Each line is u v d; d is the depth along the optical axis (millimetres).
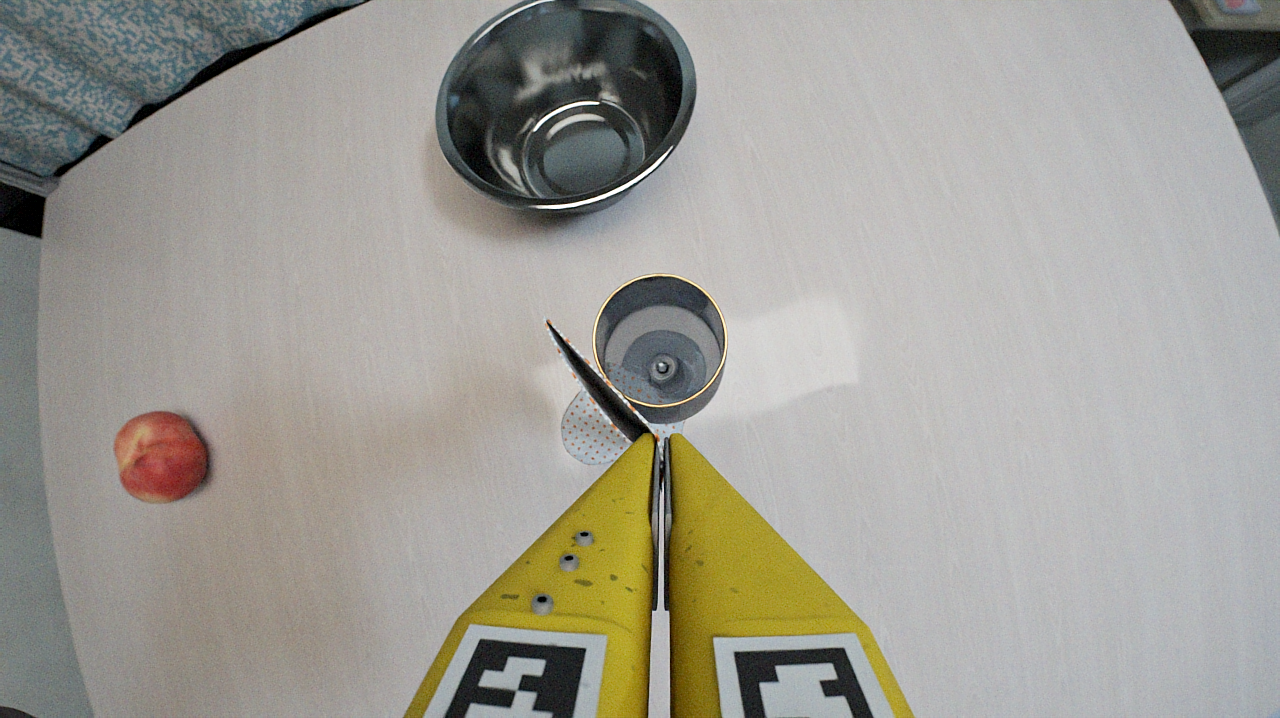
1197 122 360
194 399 409
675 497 84
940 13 393
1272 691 287
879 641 340
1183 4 591
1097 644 320
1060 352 352
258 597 381
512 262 395
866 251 374
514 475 376
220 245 425
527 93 377
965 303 363
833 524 353
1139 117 366
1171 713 301
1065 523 336
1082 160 367
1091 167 366
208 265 424
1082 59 378
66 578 403
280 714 367
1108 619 321
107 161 460
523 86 370
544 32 337
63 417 425
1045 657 324
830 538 352
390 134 420
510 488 375
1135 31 376
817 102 391
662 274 147
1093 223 360
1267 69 783
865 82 390
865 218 377
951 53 388
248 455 397
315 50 443
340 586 377
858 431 360
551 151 402
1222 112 358
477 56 322
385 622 371
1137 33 376
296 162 427
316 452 391
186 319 419
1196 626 309
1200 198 352
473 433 382
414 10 437
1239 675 295
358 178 418
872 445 358
